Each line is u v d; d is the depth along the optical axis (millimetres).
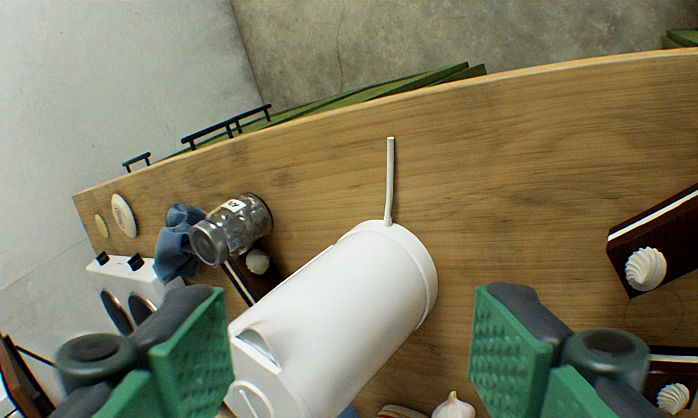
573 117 325
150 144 1354
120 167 1263
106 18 1191
